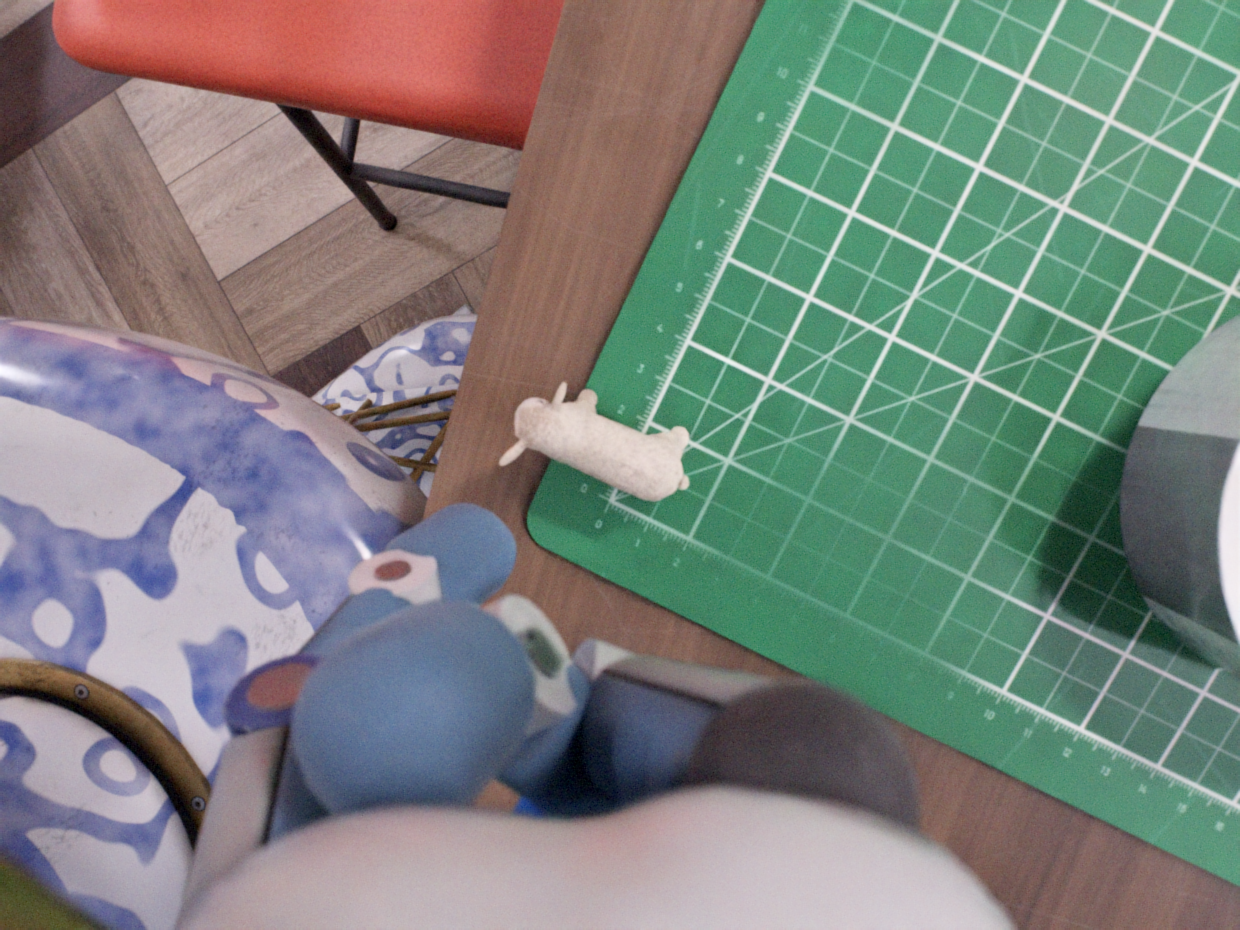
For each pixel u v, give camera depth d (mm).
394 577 154
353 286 1183
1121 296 230
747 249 238
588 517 251
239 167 1177
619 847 58
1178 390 221
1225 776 244
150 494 293
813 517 245
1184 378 221
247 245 1190
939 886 57
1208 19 220
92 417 293
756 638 251
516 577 259
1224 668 217
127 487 293
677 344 243
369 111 516
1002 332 234
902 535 244
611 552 252
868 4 227
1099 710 245
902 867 57
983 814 255
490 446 254
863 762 65
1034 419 237
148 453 292
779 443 244
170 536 294
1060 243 230
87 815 264
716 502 247
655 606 256
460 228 1160
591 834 61
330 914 53
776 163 234
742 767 66
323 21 505
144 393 296
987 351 235
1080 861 254
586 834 61
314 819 106
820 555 247
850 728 67
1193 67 222
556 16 493
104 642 299
